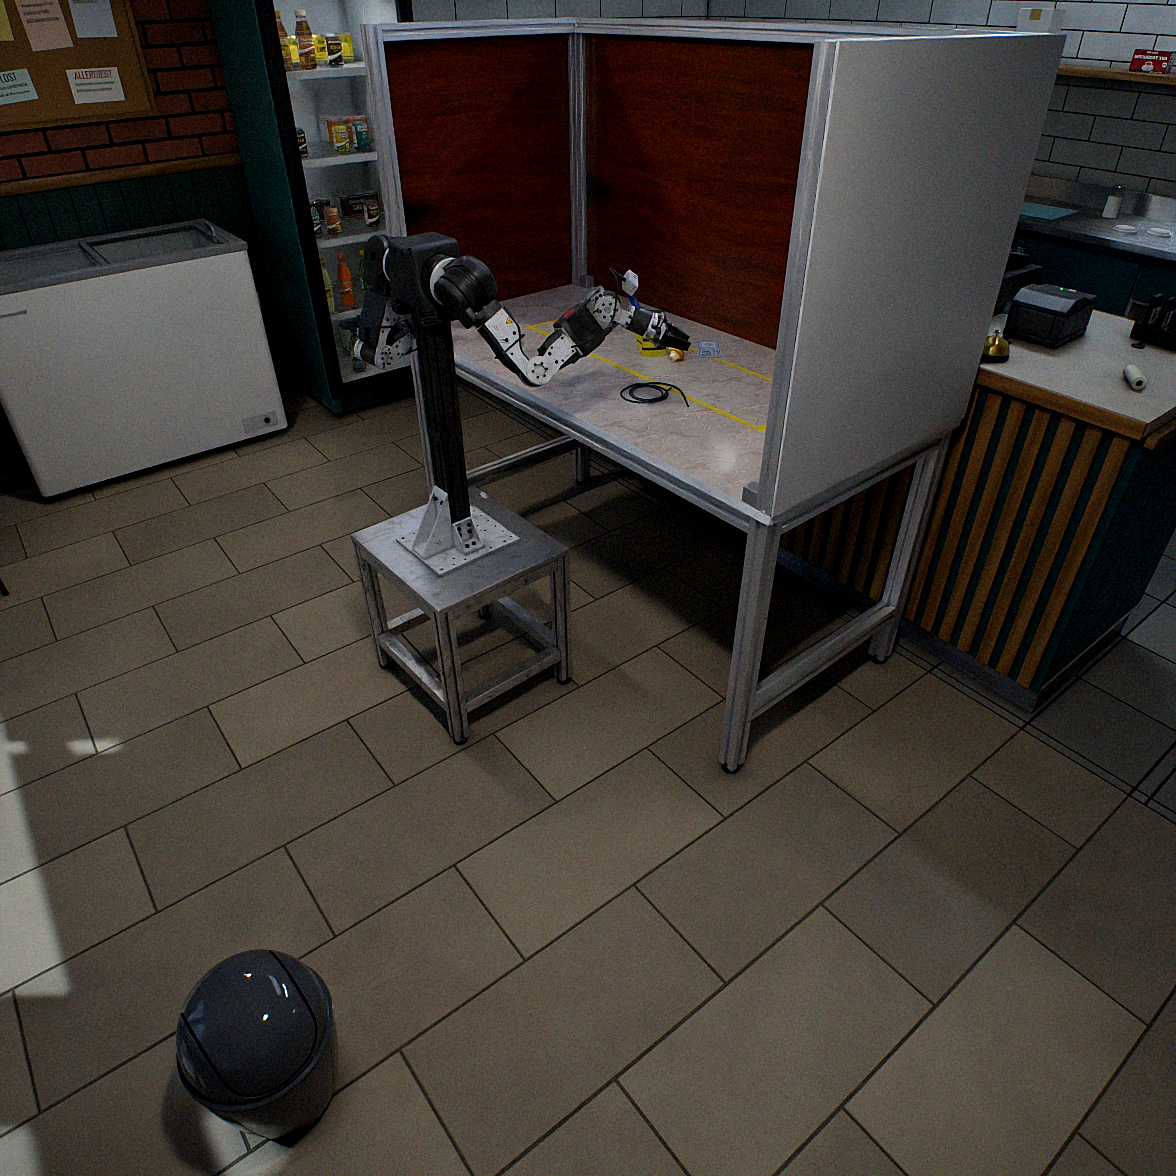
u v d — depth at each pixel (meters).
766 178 2.185
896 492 2.331
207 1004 1.294
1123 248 3.076
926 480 2.096
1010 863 1.904
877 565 2.485
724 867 1.907
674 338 1.749
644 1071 1.544
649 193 2.532
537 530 2.218
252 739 2.240
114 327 3.112
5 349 2.923
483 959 1.728
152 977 1.692
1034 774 2.121
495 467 3.028
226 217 3.742
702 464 1.821
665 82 2.318
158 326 3.208
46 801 2.066
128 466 3.385
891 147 1.344
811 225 1.313
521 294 2.817
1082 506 1.932
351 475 3.452
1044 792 2.072
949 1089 1.507
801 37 1.911
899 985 1.672
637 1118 1.477
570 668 2.389
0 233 3.249
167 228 3.514
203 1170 1.406
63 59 3.100
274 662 2.497
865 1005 1.640
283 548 3.006
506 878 1.887
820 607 2.701
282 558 2.957
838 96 1.208
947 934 1.762
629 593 2.770
